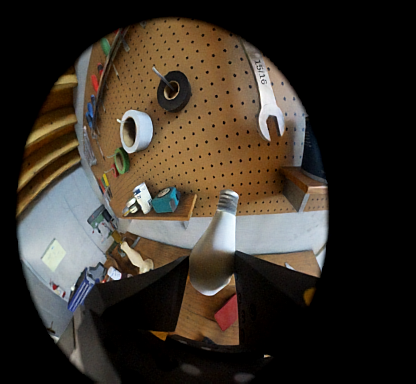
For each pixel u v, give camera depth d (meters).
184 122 0.138
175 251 0.499
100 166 0.440
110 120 0.191
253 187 0.132
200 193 0.227
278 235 0.138
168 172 0.239
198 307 0.229
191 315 0.215
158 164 0.237
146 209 0.287
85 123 0.239
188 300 0.267
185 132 0.152
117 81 0.088
